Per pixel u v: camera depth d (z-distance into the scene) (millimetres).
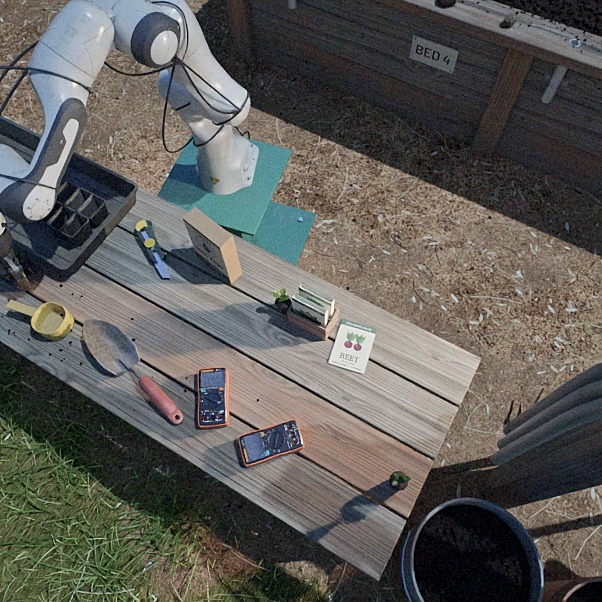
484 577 1286
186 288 1299
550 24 1726
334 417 1155
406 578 1409
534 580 1263
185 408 1170
